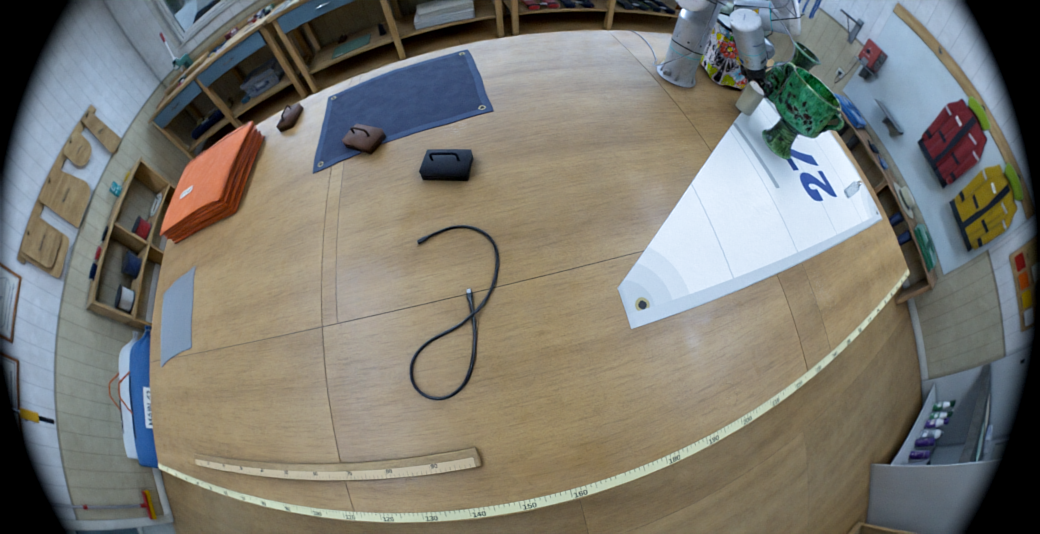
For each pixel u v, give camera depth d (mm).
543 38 977
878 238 600
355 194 720
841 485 689
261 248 681
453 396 533
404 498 455
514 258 631
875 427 758
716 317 560
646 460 467
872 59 691
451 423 514
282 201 738
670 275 600
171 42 894
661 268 607
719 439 463
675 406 501
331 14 1716
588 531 866
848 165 733
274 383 541
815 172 709
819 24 1098
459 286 614
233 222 732
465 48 969
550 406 520
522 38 982
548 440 496
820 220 636
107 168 699
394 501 451
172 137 1426
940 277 612
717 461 922
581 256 626
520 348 563
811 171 710
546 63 898
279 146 845
